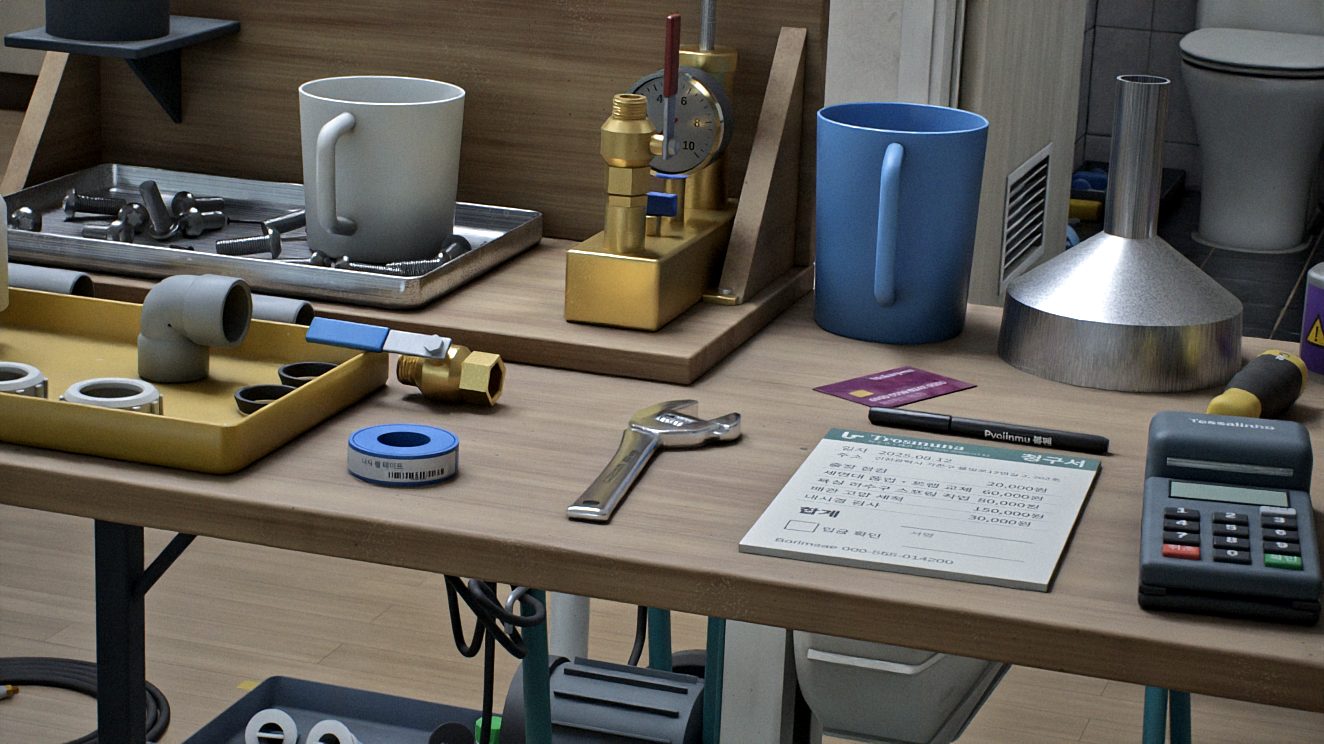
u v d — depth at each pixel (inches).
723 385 62.11
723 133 66.22
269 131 74.99
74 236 70.59
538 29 71.64
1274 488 53.01
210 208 73.47
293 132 74.75
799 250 70.75
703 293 66.81
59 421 54.96
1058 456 57.22
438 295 65.63
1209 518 51.02
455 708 119.66
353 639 131.76
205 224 71.26
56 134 74.43
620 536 51.55
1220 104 220.50
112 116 76.50
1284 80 217.28
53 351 62.19
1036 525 52.69
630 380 62.21
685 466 56.01
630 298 63.57
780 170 68.45
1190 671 47.33
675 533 51.85
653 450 56.38
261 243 68.67
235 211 74.29
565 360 62.78
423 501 53.11
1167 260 64.18
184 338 59.81
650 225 65.57
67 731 119.64
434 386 59.31
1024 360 64.30
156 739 118.83
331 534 52.36
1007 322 65.13
